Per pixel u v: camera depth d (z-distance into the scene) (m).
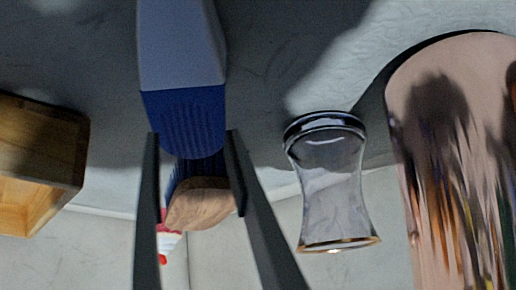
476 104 0.146
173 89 0.140
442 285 0.146
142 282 0.070
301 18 0.151
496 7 0.145
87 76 0.161
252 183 0.105
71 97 0.176
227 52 0.168
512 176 0.132
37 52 0.130
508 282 0.123
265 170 0.351
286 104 0.229
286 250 0.089
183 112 0.150
